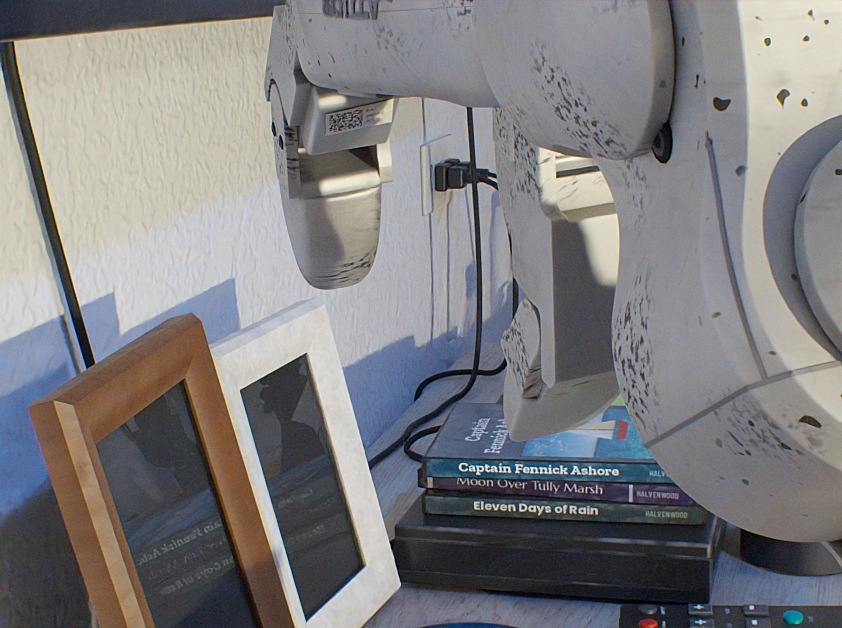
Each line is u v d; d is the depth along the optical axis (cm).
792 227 17.9
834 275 17.2
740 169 18.0
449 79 26.1
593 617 94.4
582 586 96.4
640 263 20.4
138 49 89.3
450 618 95.1
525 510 99.2
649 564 94.8
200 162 98.9
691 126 19.0
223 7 74.9
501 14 22.4
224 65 102.1
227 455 80.5
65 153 81.3
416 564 99.3
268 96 36.2
